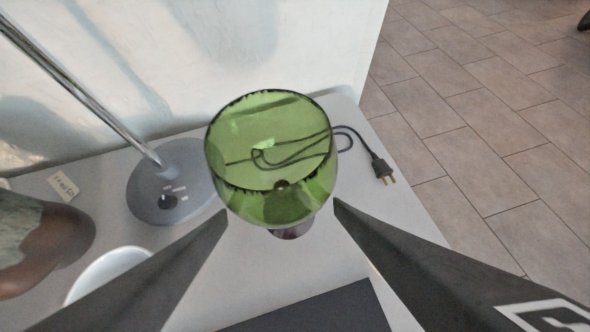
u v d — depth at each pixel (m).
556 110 1.269
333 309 0.235
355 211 0.119
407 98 1.396
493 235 0.940
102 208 0.320
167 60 0.297
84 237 0.271
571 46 1.557
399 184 0.309
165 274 0.074
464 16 1.851
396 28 1.824
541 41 1.609
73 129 0.343
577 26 1.660
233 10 0.270
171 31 0.269
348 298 0.239
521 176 1.072
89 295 0.060
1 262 0.201
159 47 0.280
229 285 0.256
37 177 0.357
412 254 0.067
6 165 0.363
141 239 0.292
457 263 0.060
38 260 0.226
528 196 1.018
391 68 1.560
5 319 0.253
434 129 1.255
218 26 0.280
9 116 0.298
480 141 1.192
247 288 0.253
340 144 0.351
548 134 1.187
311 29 0.319
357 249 0.268
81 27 0.240
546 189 1.030
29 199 0.231
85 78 0.285
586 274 0.846
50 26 0.232
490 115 1.281
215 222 0.131
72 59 0.263
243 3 0.266
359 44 0.366
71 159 0.393
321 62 0.374
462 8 1.920
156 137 0.408
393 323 0.228
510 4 1.905
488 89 1.394
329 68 0.390
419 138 1.231
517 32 1.685
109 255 0.224
